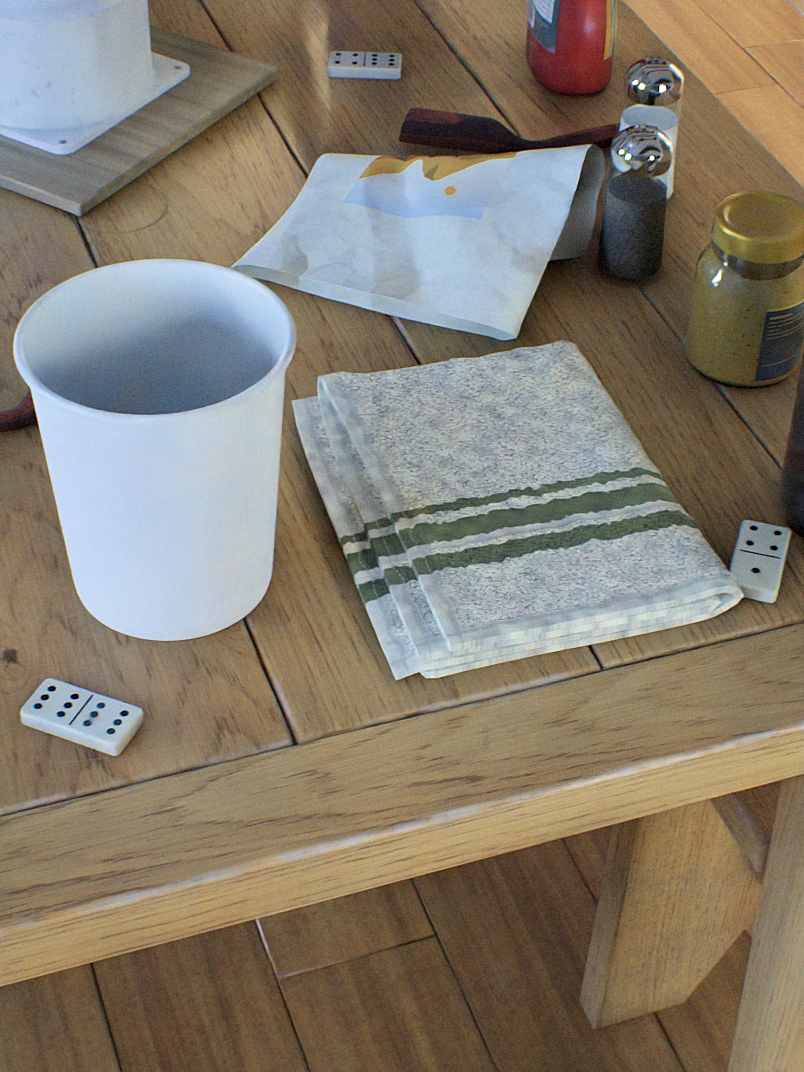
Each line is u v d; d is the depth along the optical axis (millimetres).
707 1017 1625
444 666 848
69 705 820
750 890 1558
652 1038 1606
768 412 999
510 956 1666
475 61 1285
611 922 1531
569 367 996
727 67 2909
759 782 847
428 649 844
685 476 958
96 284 845
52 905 750
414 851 795
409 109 1234
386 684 845
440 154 1192
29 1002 1621
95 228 1120
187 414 767
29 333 815
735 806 1211
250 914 785
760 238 959
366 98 1243
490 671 852
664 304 1072
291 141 1200
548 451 945
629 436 960
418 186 1100
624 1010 1606
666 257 1109
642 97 1101
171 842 775
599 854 1755
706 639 871
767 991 1194
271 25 1318
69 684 830
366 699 838
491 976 1650
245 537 839
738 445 978
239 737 819
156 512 805
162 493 798
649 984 1594
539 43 1242
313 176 1140
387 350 1034
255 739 819
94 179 1142
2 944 745
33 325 820
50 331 835
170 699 835
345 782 801
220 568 840
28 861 767
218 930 1682
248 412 790
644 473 934
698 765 824
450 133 1176
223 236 1116
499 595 866
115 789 797
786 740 834
